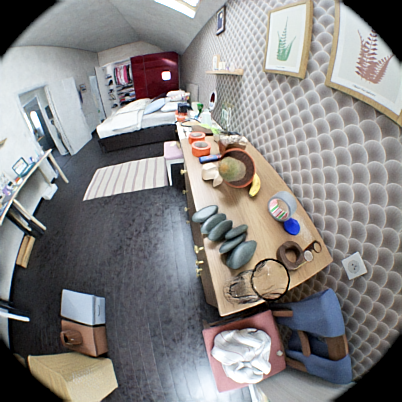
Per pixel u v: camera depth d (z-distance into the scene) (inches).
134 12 31.91
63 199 64.93
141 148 100.66
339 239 12.90
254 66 22.41
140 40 107.57
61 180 78.14
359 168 9.21
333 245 13.92
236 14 16.05
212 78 50.13
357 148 8.89
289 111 18.71
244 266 14.28
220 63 32.91
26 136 42.02
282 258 13.42
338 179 12.76
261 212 19.31
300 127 17.56
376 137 5.88
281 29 9.62
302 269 13.25
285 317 18.36
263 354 14.13
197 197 21.11
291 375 9.39
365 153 7.93
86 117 117.06
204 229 16.27
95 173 81.00
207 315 34.39
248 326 19.86
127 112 88.58
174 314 34.35
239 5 12.57
